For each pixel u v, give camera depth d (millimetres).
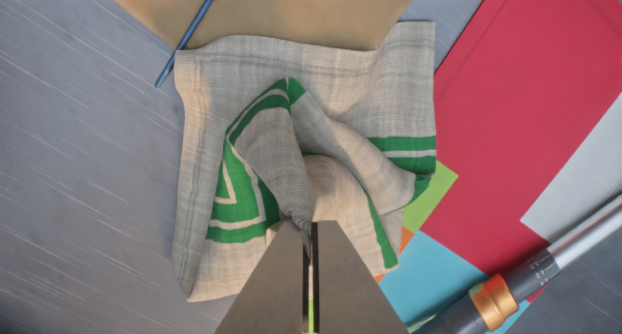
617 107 284
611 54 270
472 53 262
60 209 279
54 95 252
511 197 303
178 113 263
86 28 240
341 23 221
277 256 146
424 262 317
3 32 237
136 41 245
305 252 148
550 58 267
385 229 288
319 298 135
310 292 303
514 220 310
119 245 293
